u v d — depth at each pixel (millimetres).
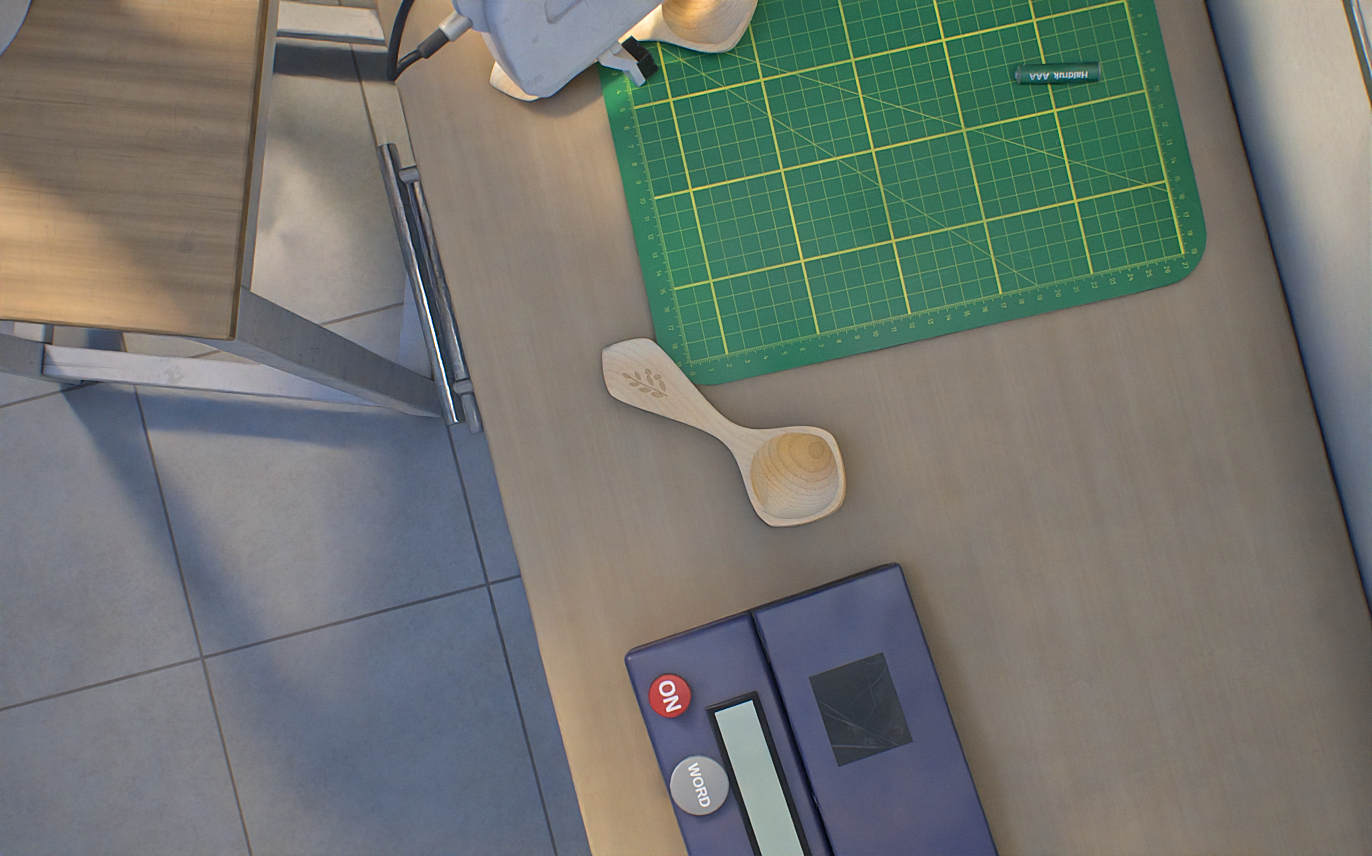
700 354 990
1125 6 996
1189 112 997
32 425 1893
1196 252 992
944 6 996
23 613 1887
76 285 1033
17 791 1881
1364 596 989
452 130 997
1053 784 985
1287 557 989
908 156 994
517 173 996
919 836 939
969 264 992
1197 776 986
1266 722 987
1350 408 947
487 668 1885
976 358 993
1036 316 994
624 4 922
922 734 941
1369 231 865
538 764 1881
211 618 1886
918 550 990
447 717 1883
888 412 992
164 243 1034
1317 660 988
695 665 948
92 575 1888
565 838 1879
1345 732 986
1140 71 995
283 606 1887
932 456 991
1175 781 985
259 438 1892
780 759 946
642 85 995
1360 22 777
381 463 1892
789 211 993
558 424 992
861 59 995
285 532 1889
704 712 947
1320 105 884
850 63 995
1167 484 991
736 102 995
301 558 1888
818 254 992
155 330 1032
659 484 991
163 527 1889
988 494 991
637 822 985
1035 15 996
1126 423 992
